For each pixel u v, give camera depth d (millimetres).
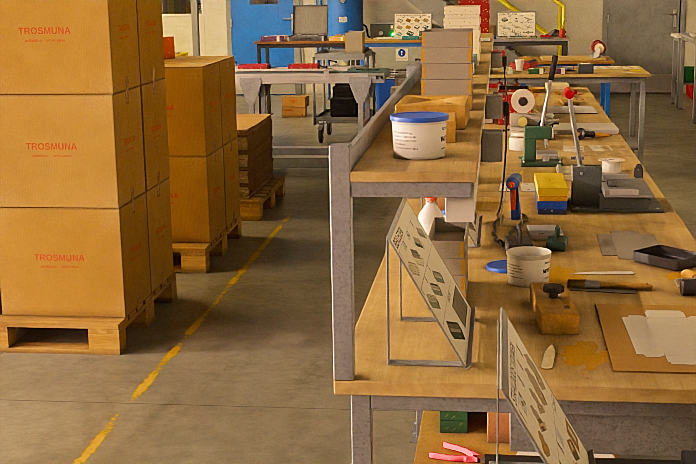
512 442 2487
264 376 5205
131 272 5686
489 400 2416
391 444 4437
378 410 4781
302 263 7197
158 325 5983
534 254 3176
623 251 3451
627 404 2383
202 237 7112
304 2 16594
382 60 15837
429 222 3268
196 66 6905
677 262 3213
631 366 2457
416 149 2444
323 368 5296
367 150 2592
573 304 2752
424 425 4018
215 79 7210
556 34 13953
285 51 16755
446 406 2430
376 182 2326
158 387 5090
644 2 16035
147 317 5951
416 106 2902
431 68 3263
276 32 16716
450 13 4794
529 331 2718
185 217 7099
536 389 2092
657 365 2460
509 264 3111
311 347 5593
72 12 5340
